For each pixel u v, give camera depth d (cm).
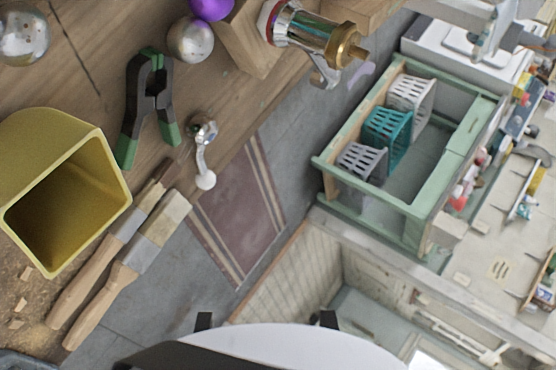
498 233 355.0
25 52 29.5
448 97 382.2
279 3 47.5
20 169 29.6
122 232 51.1
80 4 35.8
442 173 317.8
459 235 297.3
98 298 54.2
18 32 28.7
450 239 307.9
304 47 48.0
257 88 62.6
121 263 54.2
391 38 355.4
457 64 347.7
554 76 410.3
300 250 417.7
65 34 36.0
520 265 340.7
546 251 342.2
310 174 351.9
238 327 10.5
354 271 570.5
